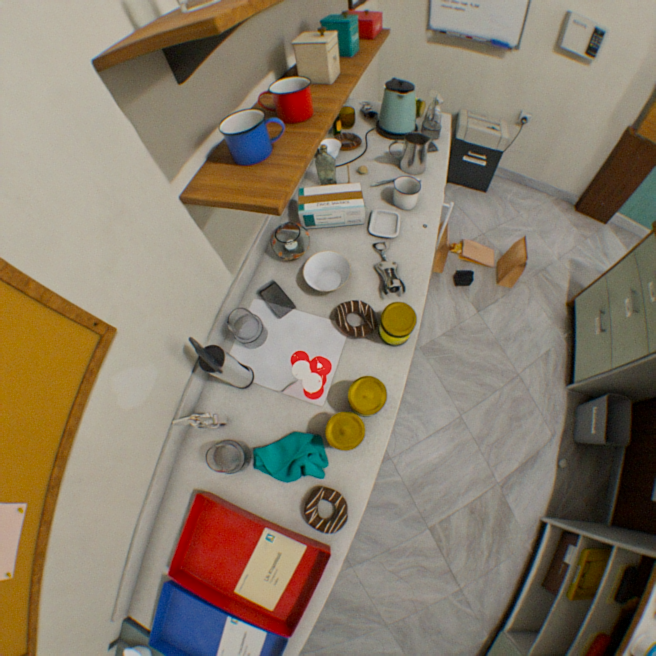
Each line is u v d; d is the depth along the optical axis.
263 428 0.723
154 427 0.625
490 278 1.735
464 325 1.651
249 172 0.503
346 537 0.598
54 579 0.327
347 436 0.597
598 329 1.184
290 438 0.685
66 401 0.365
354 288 0.832
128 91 0.315
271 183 0.482
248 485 0.673
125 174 0.381
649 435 0.944
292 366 0.767
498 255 1.787
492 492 1.285
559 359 1.475
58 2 0.142
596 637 0.410
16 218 0.240
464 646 0.932
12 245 0.246
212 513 0.650
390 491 1.382
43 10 0.133
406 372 0.728
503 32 1.022
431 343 1.642
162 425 0.655
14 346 0.268
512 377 1.494
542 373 1.468
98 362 0.413
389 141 1.057
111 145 0.334
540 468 1.274
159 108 0.384
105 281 0.413
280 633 0.468
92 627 0.404
